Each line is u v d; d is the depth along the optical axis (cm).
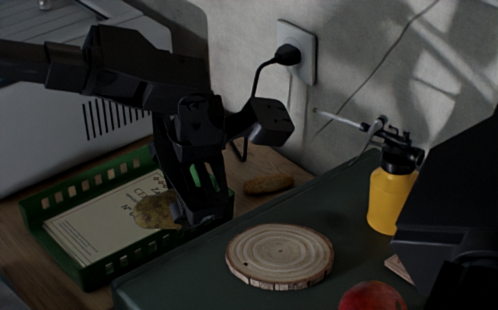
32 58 72.3
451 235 29.4
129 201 132.4
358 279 97.9
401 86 116.9
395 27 113.4
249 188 134.1
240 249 101.4
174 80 77.4
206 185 86.6
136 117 144.8
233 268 98.6
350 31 121.0
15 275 120.5
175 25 159.8
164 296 96.3
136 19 144.7
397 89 117.8
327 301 95.0
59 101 133.3
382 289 85.8
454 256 28.5
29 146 133.2
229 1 142.4
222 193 86.2
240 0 139.7
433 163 32.0
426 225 29.9
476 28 102.0
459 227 29.0
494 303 26.6
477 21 101.4
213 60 153.6
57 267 121.9
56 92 132.2
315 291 96.4
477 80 105.1
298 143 142.0
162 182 136.4
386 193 101.2
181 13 156.4
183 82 77.8
